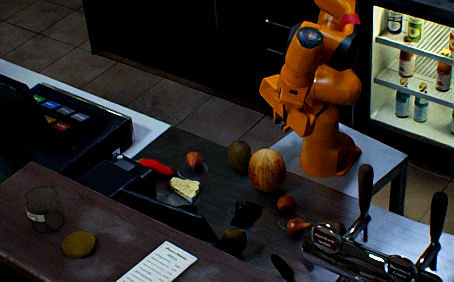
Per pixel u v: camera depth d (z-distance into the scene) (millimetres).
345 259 1740
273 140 4167
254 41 4074
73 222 2139
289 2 3804
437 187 3806
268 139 4176
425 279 1662
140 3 4434
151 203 2190
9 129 2494
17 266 2042
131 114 2871
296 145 2981
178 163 2646
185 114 4392
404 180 2952
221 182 2560
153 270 1982
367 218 1858
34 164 2338
